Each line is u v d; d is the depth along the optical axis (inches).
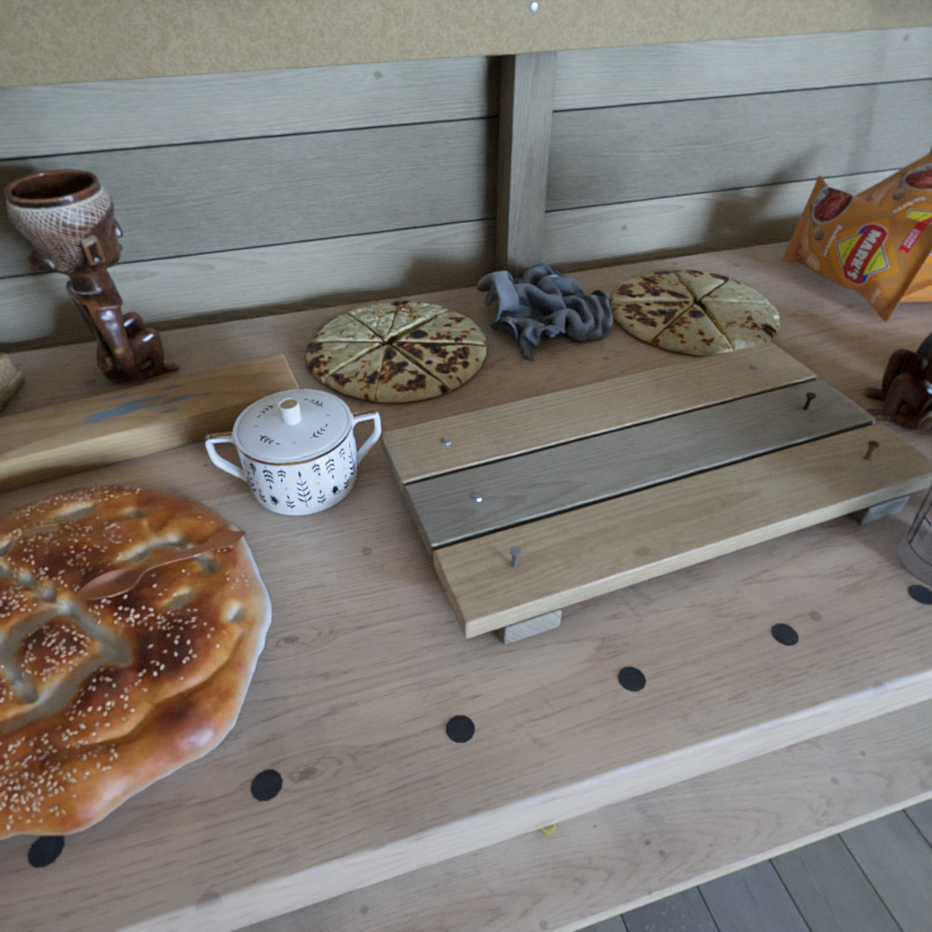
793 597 19.57
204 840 14.73
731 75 32.88
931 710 44.20
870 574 20.20
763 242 40.11
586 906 35.93
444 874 37.07
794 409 23.82
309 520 21.87
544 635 18.62
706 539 19.26
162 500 20.89
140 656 16.56
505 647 18.33
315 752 16.18
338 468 21.48
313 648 18.32
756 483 20.99
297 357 29.06
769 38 32.24
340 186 30.90
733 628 18.78
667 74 31.94
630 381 25.11
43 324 31.03
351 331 29.61
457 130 30.80
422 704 17.10
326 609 19.27
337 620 18.99
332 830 14.88
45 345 31.68
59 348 29.62
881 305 31.17
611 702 17.13
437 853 15.64
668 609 19.26
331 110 28.75
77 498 20.72
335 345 28.84
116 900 13.88
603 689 17.40
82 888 14.04
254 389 25.16
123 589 17.82
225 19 23.55
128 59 23.49
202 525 20.03
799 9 29.16
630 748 16.24
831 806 39.72
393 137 30.19
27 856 14.49
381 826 14.94
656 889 36.52
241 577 18.69
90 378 27.89
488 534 19.70
